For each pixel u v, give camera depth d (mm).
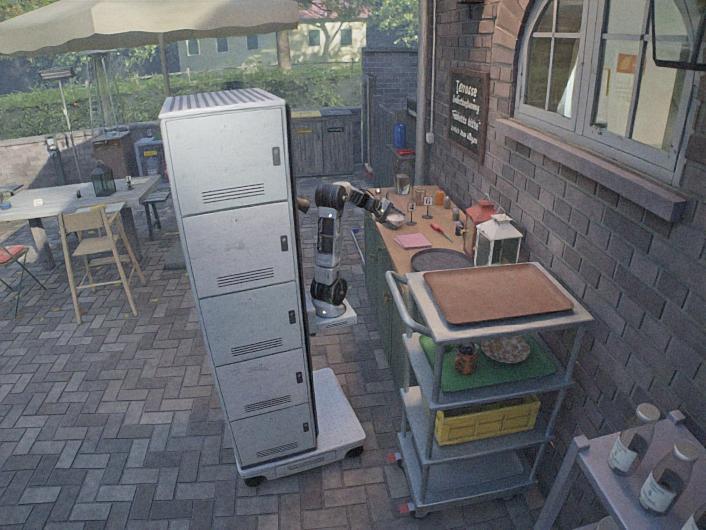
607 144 1372
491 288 1528
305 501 1921
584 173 1415
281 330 1634
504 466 1836
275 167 1362
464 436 1617
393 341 2428
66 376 2630
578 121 1520
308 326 1758
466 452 1585
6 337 2986
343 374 2729
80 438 2179
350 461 2134
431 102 3140
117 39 3962
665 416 1139
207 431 2292
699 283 1002
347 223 4915
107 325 3173
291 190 1495
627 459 873
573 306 1379
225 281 1464
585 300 1544
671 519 792
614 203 1337
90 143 6333
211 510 1854
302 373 1761
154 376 2685
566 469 1028
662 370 1149
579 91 1485
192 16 2393
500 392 1458
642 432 1013
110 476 1976
